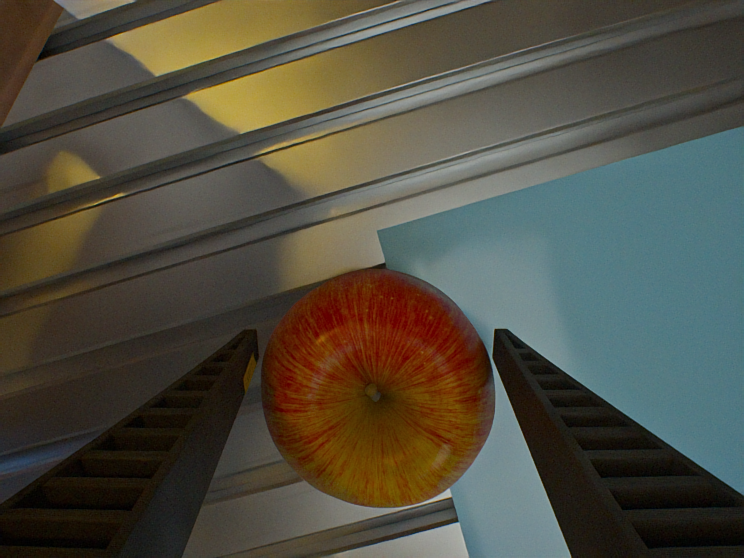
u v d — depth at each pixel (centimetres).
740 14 21.3
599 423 11.4
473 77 21.8
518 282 20.7
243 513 21.4
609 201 20.4
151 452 10.0
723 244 20.3
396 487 14.4
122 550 7.6
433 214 20.7
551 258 20.6
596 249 20.5
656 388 20.5
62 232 21.4
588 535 9.1
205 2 22.1
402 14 21.5
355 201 22.1
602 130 21.6
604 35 20.9
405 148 20.8
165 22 21.0
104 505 9.1
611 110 20.4
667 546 8.3
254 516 21.4
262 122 21.0
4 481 21.8
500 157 21.8
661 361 20.5
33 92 21.3
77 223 21.4
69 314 21.5
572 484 9.9
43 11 20.6
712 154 20.2
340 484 14.5
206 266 21.2
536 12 20.4
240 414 21.3
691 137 20.3
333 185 20.9
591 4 20.3
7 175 21.4
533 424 12.3
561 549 20.8
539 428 11.9
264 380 15.4
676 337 20.5
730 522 8.1
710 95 21.4
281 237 21.0
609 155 20.5
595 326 20.6
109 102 21.8
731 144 20.2
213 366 13.8
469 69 20.7
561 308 20.6
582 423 11.4
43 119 21.5
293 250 21.0
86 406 21.5
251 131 21.0
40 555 7.4
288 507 21.3
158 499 8.9
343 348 14.3
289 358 14.5
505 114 20.6
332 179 20.9
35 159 21.4
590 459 9.7
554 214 20.5
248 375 15.2
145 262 22.5
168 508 9.3
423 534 21.1
